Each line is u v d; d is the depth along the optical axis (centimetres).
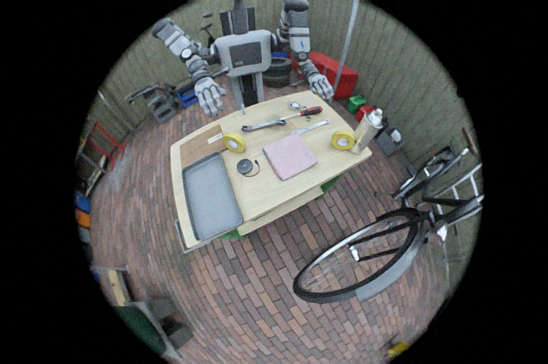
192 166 43.4
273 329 68.2
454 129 42.5
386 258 85.3
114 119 100.4
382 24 38.2
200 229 36.9
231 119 52.7
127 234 87.9
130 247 83.1
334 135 42.0
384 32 45.9
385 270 26.3
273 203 40.2
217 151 43.7
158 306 52.0
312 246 92.6
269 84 154.1
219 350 54.3
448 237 69.2
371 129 33.7
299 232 96.3
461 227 48.9
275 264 88.2
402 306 63.0
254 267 87.3
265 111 54.0
